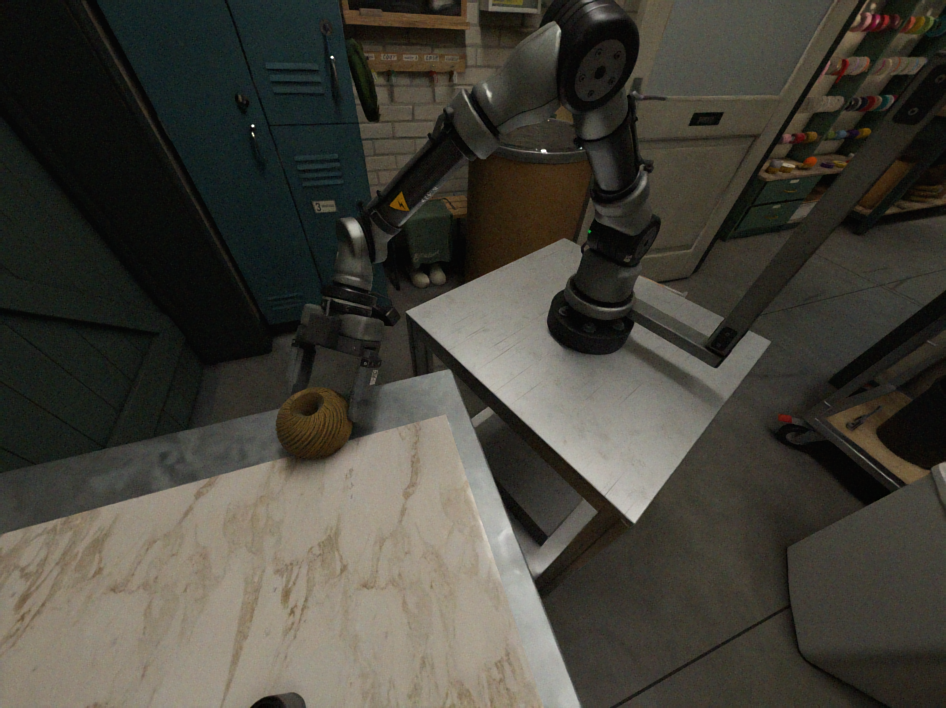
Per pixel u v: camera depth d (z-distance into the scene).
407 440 0.466
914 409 1.184
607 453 0.520
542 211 1.407
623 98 0.342
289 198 1.323
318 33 1.041
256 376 1.583
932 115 0.316
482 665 0.312
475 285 0.813
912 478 1.182
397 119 1.732
